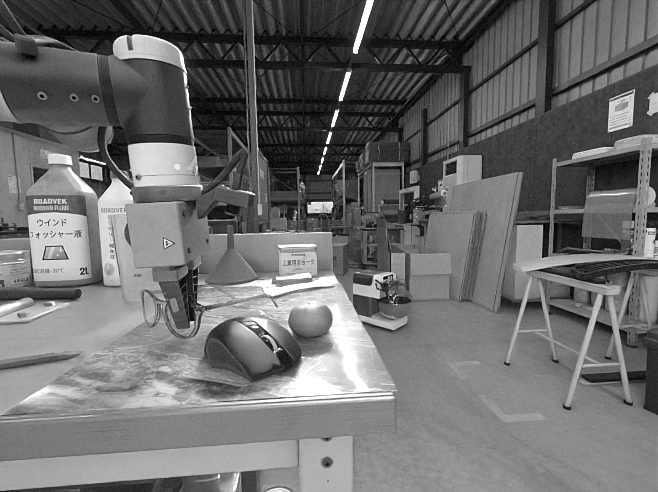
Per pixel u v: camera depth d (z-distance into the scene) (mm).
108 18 4492
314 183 17962
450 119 6025
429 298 3493
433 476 1151
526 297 1956
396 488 1103
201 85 6813
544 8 3464
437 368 1959
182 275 319
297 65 4996
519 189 2915
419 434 1372
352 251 5790
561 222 2994
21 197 5306
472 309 3159
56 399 239
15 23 233
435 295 3496
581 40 3166
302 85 6570
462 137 5314
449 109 6039
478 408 1549
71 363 301
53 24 4680
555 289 3094
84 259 650
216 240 768
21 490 938
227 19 4515
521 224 3283
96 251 678
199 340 350
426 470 1179
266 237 777
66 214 630
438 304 3354
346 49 5561
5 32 282
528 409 1535
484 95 4872
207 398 237
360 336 354
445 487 1104
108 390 250
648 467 1176
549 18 3415
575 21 3228
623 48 2753
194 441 228
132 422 223
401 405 1584
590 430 1380
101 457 267
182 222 299
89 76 262
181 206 300
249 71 3278
